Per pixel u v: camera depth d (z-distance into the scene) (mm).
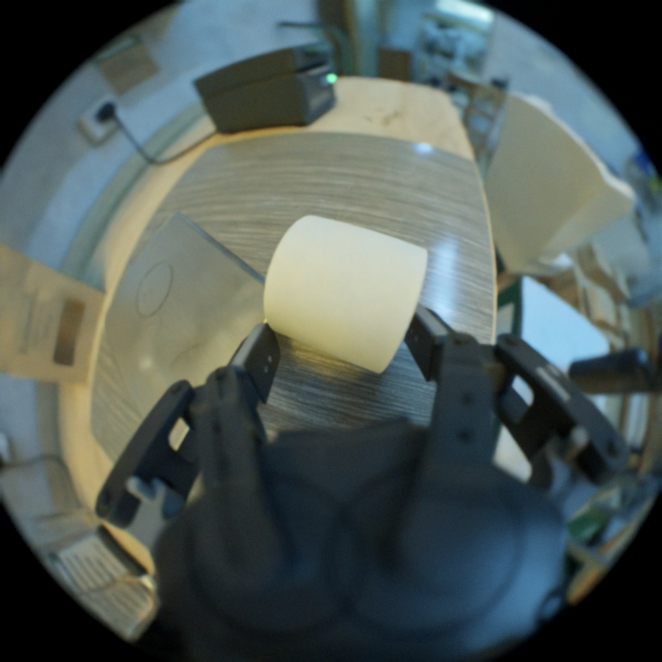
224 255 142
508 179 519
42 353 87
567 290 690
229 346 127
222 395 56
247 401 71
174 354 131
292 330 92
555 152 209
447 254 140
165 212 194
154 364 132
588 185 159
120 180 224
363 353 83
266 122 199
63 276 109
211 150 219
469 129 935
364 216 154
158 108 186
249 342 85
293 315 85
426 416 120
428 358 72
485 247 138
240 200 175
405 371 127
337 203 159
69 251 175
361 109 211
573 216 288
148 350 135
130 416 142
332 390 130
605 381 148
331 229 80
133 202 234
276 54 83
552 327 290
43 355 88
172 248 154
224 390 58
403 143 175
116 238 215
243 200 174
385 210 153
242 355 77
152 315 141
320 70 127
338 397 129
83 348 156
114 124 111
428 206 151
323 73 139
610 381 135
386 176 163
